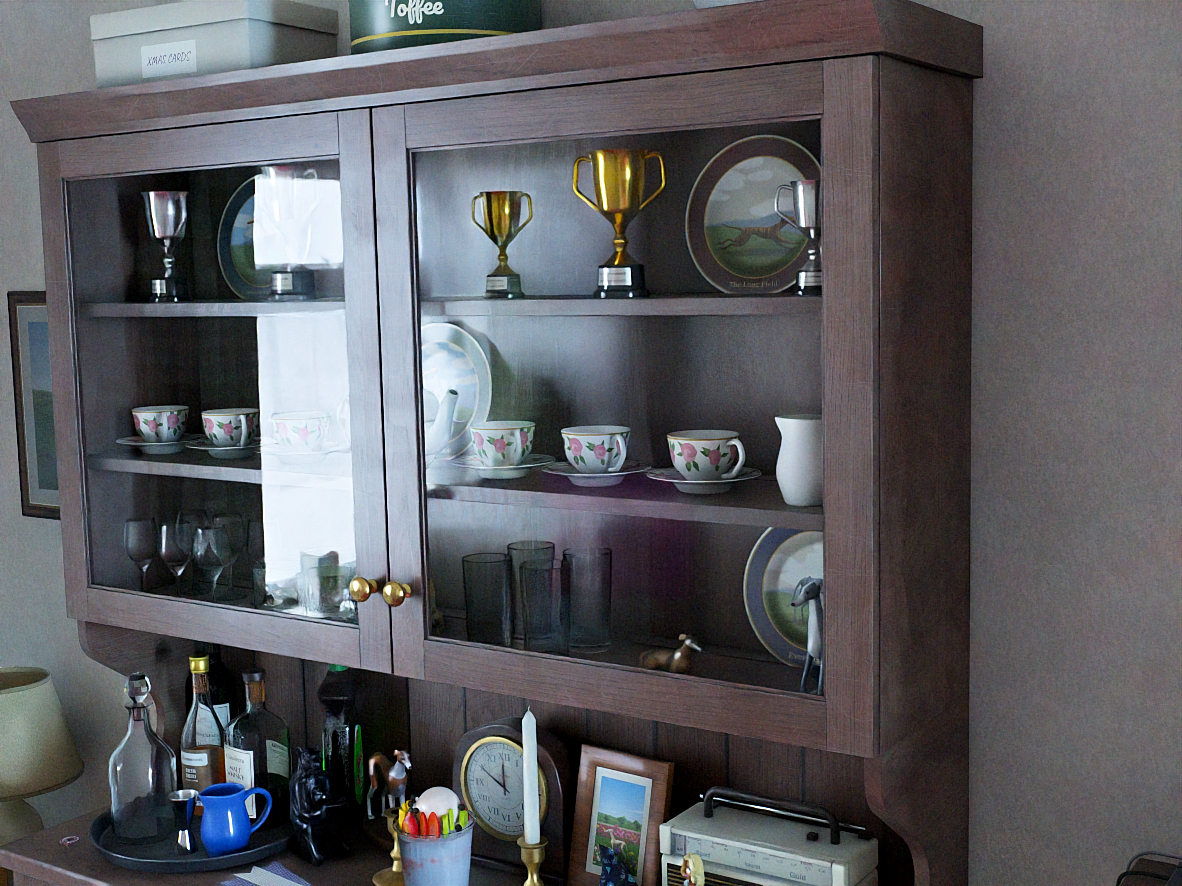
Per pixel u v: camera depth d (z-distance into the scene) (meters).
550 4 2.135
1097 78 1.726
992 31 1.787
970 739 1.899
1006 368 1.822
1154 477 1.738
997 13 1.782
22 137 2.835
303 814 2.203
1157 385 1.725
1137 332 1.731
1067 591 1.809
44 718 2.759
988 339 1.830
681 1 2.017
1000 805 1.886
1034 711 1.848
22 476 2.918
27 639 2.996
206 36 2.119
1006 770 1.876
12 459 2.960
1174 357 1.711
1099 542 1.781
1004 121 1.791
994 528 1.852
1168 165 1.692
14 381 2.899
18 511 2.967
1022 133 1.780
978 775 1.898
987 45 1.792
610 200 1.833
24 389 2.884
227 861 2.193
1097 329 1.756
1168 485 1.730
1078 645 1.809
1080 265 1.759
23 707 2.732
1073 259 1.763
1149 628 1.759
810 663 1.770
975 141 1.813
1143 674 1.769
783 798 1.889
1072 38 1.736
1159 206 1.703
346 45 2.358
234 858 2.196
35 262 2.853
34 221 2.842
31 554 2.959
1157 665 1.759
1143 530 1.751
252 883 2.136
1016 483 1.830
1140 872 1.700
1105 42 1.716
